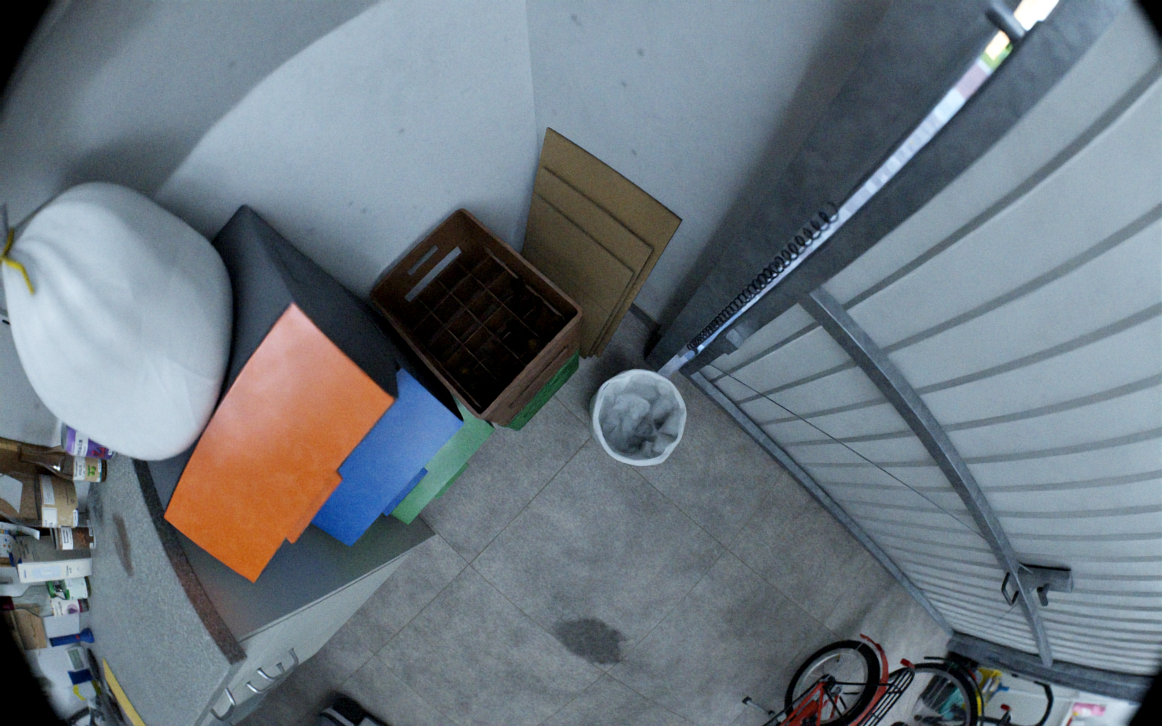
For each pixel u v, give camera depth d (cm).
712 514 112.9
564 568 106.3
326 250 57.3
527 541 108.0
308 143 39.3
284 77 28.1
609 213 83.0
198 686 14.9
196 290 22.7
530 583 104.3
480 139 70.5
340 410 36.1
